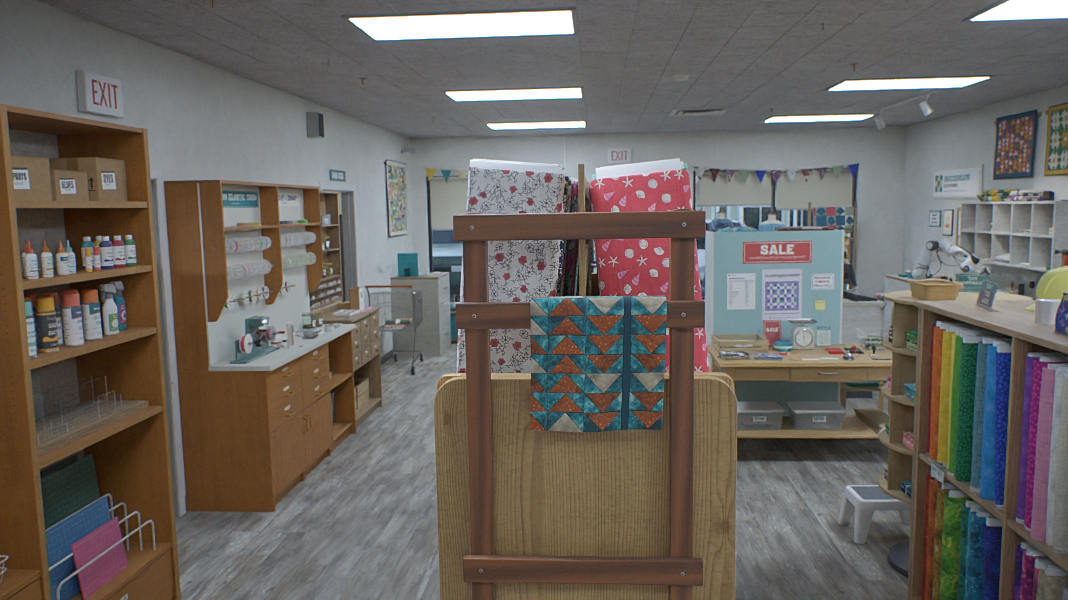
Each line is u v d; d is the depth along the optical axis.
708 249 6.369
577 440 1.606
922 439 3.501
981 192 8.633
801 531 4.551
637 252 1.789
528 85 6.555
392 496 5.218
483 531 1.605
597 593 1.640
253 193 5.534
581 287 1.626
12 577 2.799
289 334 5.470
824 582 3.937
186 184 4.777
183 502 4.961
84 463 3.552
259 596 3.894
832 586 3.894
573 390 1.516
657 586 1.630
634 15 4.196
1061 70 6.257
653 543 1.620
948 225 9.445
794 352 5.877
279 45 4.797
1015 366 2.702
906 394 3.907
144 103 4.591
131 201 3.435
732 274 6.224
